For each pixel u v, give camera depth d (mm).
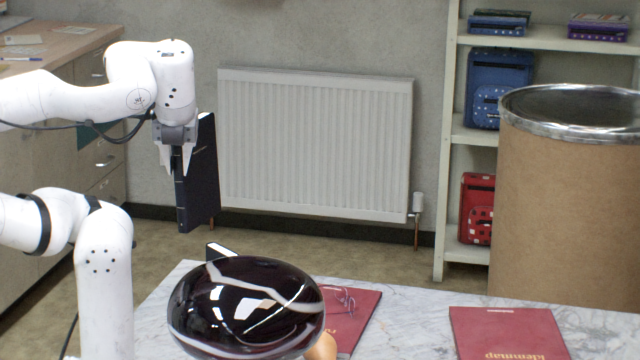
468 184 4387
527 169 3370
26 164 3944
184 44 1953
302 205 4711
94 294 1934
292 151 4645
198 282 1816
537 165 3338
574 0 4286
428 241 4738
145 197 4973
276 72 4581
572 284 3387
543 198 3351
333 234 4823
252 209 4878
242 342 1744
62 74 4168
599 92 3658
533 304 2398
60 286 4308
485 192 4383
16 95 1874
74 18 4775
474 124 4301
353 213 4672
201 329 1759
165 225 4927
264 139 4657
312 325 1800
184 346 1792
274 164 4686
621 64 4324
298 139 4627
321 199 4690
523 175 3389
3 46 4236
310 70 4621
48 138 4100
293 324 1770
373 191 4623
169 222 4961
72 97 1867
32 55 4111
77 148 4361
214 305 1764
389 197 4616
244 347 1746
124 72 1884
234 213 4894
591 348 2212
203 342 1760
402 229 4747
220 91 4635
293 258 4606
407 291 2448
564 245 3358
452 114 4494
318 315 1818
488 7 4366
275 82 4564
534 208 3381
